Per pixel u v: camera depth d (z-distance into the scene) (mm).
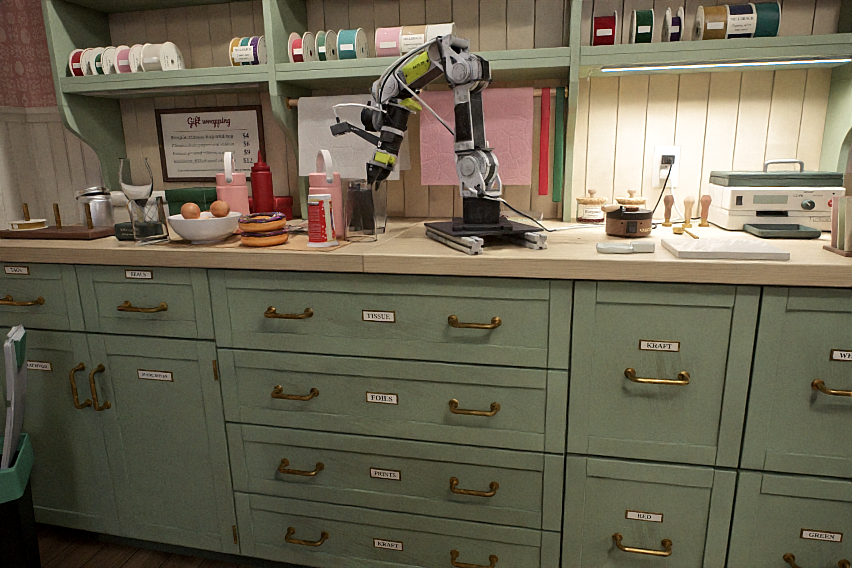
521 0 1507
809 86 1408
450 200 1678
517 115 1402
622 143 1536
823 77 1397
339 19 1623
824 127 1418
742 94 1445
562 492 1156
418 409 1189
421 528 1251
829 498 1038
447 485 1217
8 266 1331
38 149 1968
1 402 1445
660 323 1036
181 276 1233
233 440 1308
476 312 1110
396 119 1281
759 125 1453
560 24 1500
